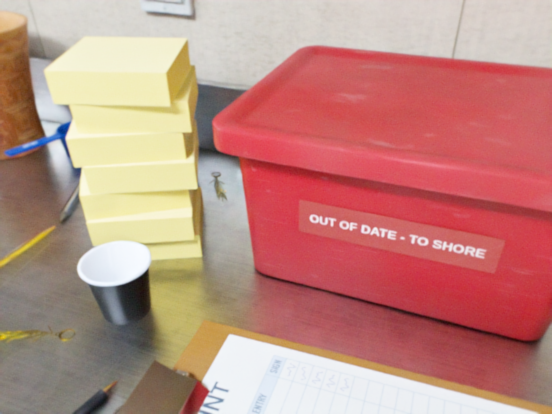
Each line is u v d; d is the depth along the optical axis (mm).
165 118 463
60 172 705
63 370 432
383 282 471
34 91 815
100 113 456
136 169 484
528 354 443
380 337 459
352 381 416
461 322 466
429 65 547
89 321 477
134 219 511
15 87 691
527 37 555
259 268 525
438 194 394
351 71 535
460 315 462
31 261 549
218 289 511
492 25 560
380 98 475
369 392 408
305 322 474
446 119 436
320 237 466
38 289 514
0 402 407
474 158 379
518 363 436
